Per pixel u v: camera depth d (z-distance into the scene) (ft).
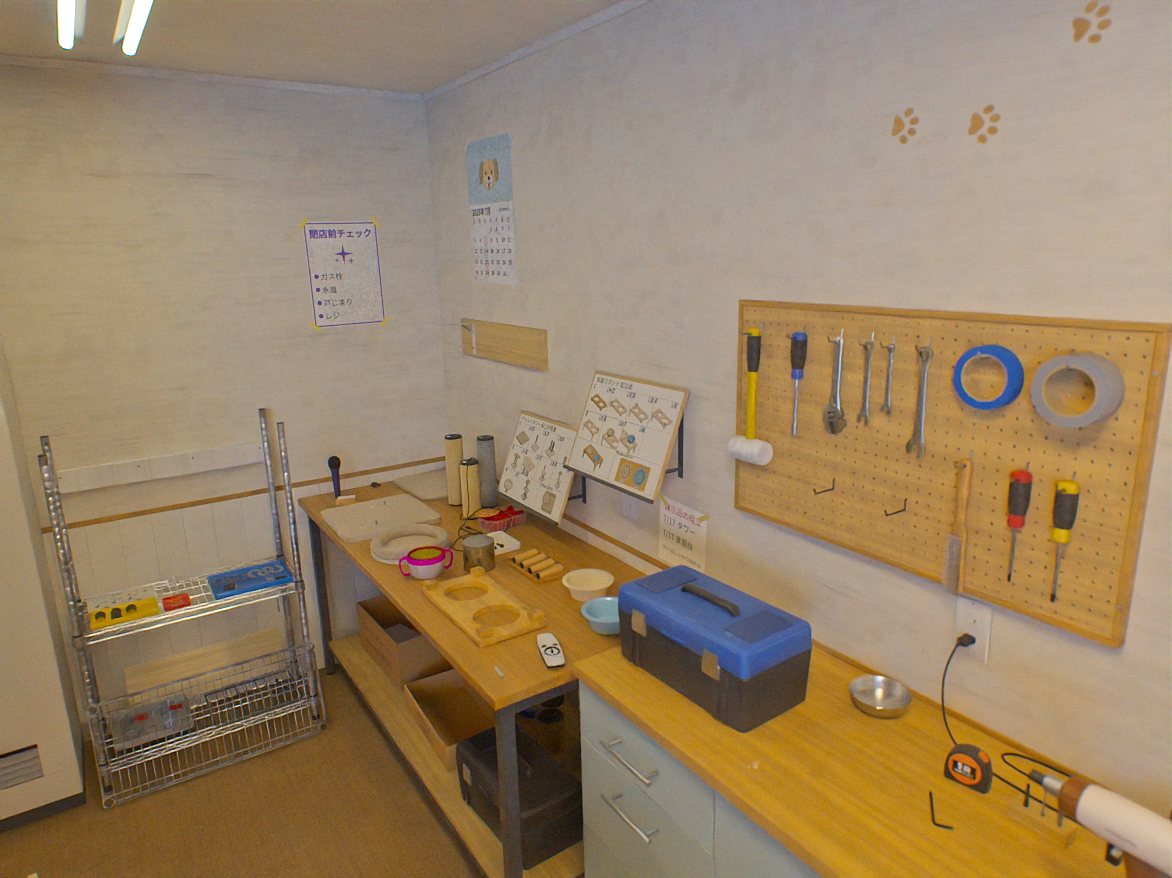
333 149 9.889
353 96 9.907
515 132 8.570
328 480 10.630
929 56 4.506
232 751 9.257
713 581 5.745
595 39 7.117
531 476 8.800
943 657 5.034
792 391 5.673
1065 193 4.011
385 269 10.550
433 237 10.850
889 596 5.317
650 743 5.127
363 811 8.209
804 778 4.470
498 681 5.850
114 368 8.978
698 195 6.293
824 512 5.593
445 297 10.854
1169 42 3.551
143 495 9.391
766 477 6.029
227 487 9.919
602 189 7.377
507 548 8.318
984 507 4.565
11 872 7.502
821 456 5.537
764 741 4.811
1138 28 3.642
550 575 7.646
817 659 5.743
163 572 9.671
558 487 8.325
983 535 4.597
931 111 4.546
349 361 10.505
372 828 7.964
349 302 10.347
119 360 8.991
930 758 4.616
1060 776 4.436
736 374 6.238
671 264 6.702
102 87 8.431
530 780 6.982
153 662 9.742
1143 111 3.675
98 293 8.756
